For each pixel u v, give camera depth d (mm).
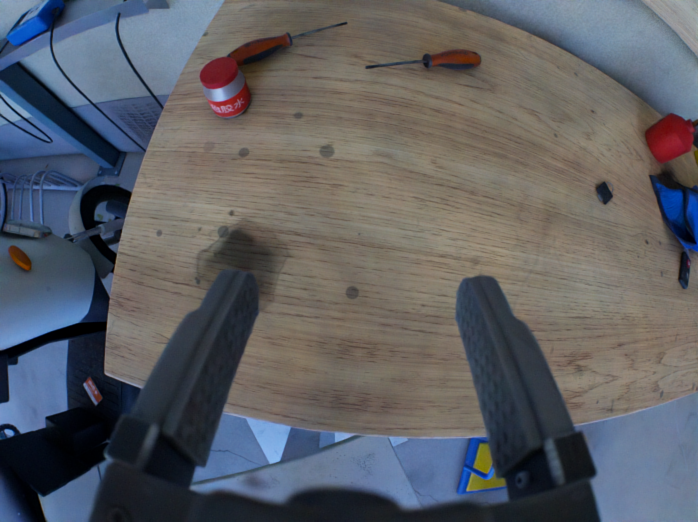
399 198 272
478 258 269
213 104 247
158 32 486
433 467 1034
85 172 1114
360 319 255
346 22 285
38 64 450
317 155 273
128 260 248
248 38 292
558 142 298
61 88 603
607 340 267
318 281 257
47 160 1107
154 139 267
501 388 59
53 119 659
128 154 1140
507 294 266
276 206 264
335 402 243
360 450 274
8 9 200
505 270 269
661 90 361
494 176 283
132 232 252
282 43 274
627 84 409
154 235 253
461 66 285
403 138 281
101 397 706
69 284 466
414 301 260
